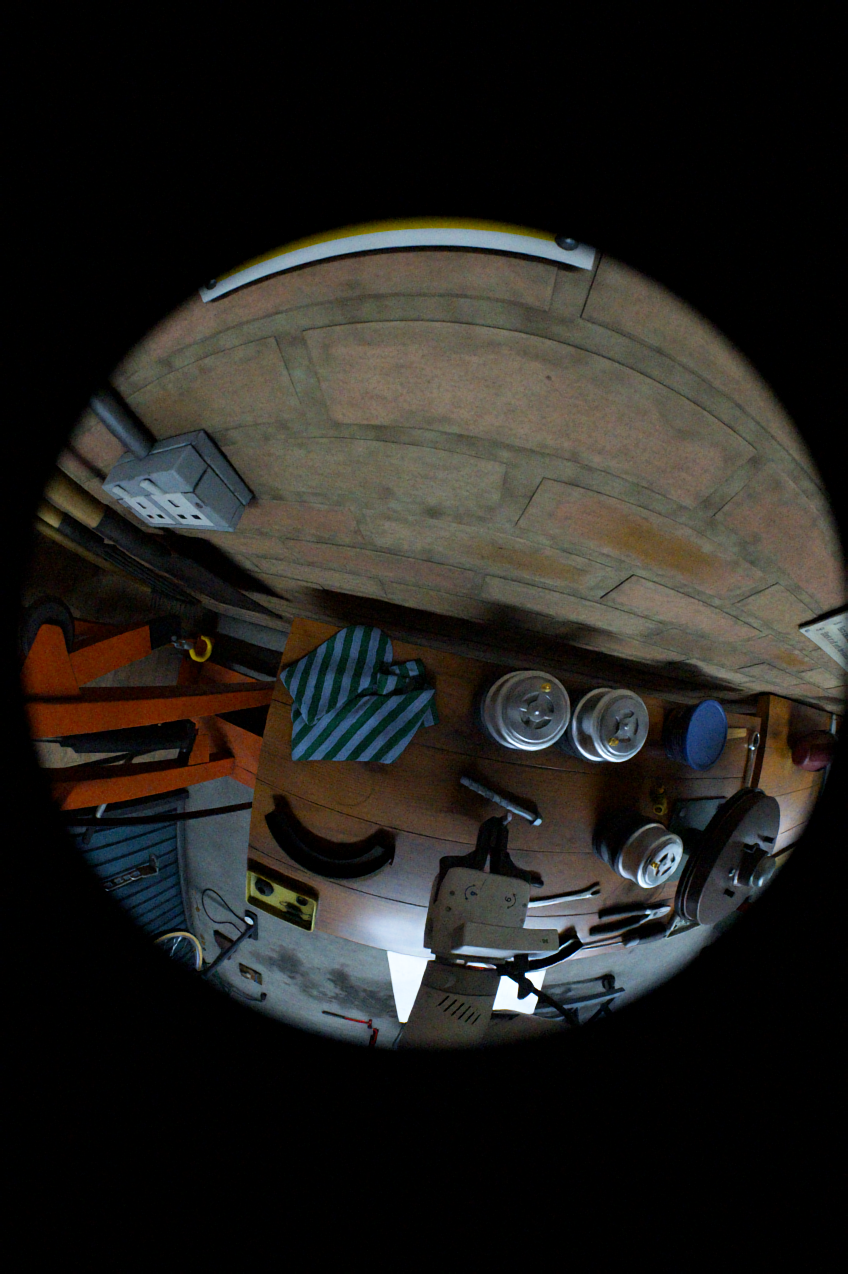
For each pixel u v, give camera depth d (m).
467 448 0.143
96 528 0.182
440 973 0.142
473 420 0.121
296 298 0.058
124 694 0.268
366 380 0.106
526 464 0.143
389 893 0.316
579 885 0.311
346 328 0.076
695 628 0.254
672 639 0.306
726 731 0.294
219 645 1.268
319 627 0.403
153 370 0.074
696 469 0.096
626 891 0.299
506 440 0.129
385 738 0.355
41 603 0.118
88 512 0.160
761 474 0.072
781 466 0.059
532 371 0.086
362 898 0.313
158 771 0.569
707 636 0.264
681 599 0.214
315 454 0.165
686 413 0.072
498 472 0.154
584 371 0.078
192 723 0.745
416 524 0.230
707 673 0.384
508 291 0.054
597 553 0.202
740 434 0.064
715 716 0.302
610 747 0.249
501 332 0.072
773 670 0.268
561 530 0.189
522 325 0.067
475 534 0.225
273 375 0.101
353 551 0.303
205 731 1.004
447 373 0.097
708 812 0.314
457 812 0.346
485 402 0.109
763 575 0.132
